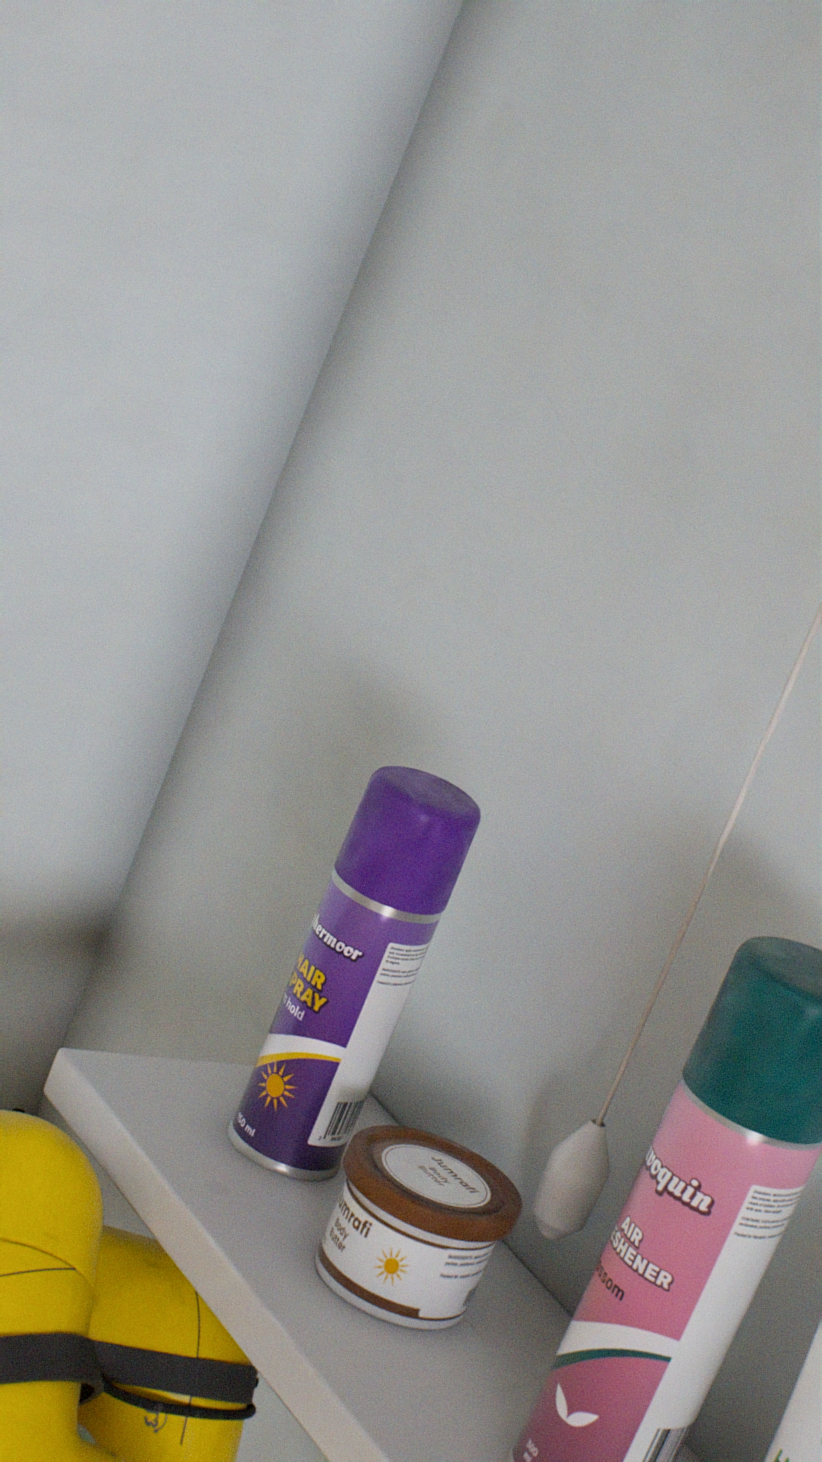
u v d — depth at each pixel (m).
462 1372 1.385
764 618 1.427
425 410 1.628
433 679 1.597
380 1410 1.334
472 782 1.565
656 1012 1.449
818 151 1.436
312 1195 1.478
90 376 1.643
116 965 1.776
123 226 1.616
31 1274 1.384
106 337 1.637
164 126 1.602
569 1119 1.484
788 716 1.409
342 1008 1.462
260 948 1.678
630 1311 1.287
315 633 1.675
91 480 1.668
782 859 1.401
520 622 1.553
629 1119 1.453
